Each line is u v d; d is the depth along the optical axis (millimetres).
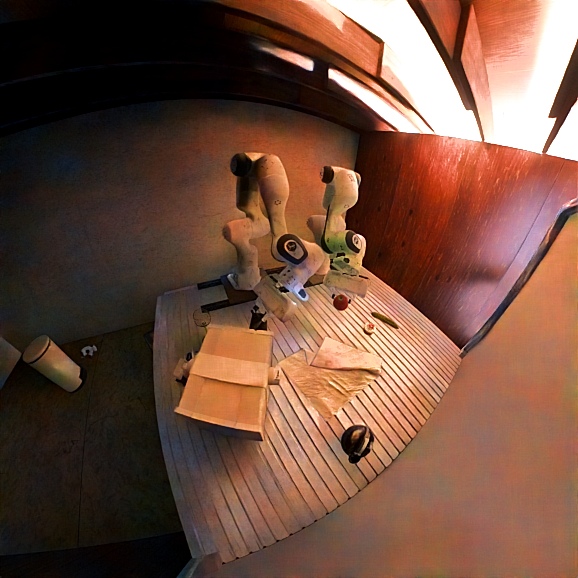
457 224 919
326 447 437
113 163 750
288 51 440
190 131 916
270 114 1066
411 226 1329
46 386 727
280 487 334
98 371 1119
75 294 1076
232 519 232
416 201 1192
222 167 1246
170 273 1608
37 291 763
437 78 345
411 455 319
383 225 1620
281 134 1236
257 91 795
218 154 1154
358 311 1000
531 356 155
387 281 1761
